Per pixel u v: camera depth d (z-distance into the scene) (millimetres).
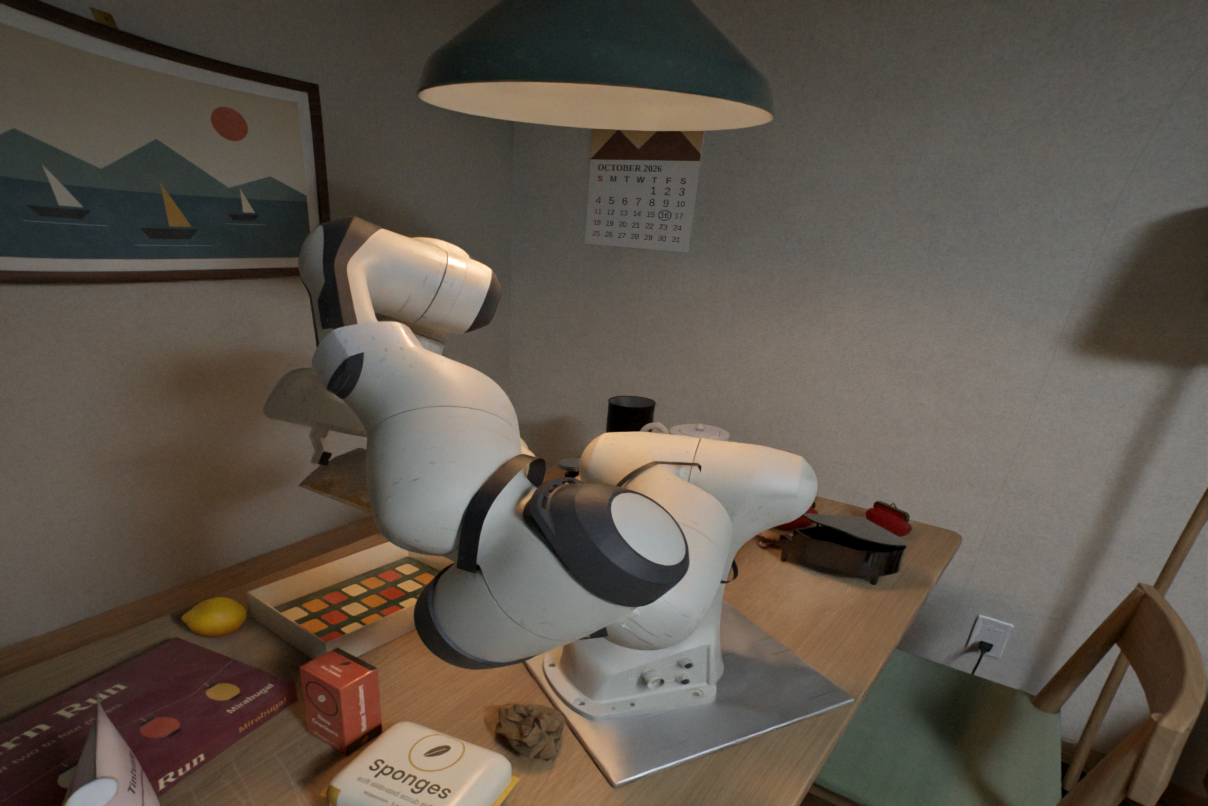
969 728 1166
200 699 784
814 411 1698
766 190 1588
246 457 1590
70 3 1161
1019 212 1347
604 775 744
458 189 1813
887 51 1379
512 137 1900
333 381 550
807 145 1510
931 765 1081
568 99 875
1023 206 1341
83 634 1324
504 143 1884
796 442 1751
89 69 1165
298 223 1487
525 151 1896
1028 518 1520
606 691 825
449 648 505
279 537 1731
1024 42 1274
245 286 1461
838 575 1189
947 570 1654
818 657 964
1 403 1210
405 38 1565
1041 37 1262
